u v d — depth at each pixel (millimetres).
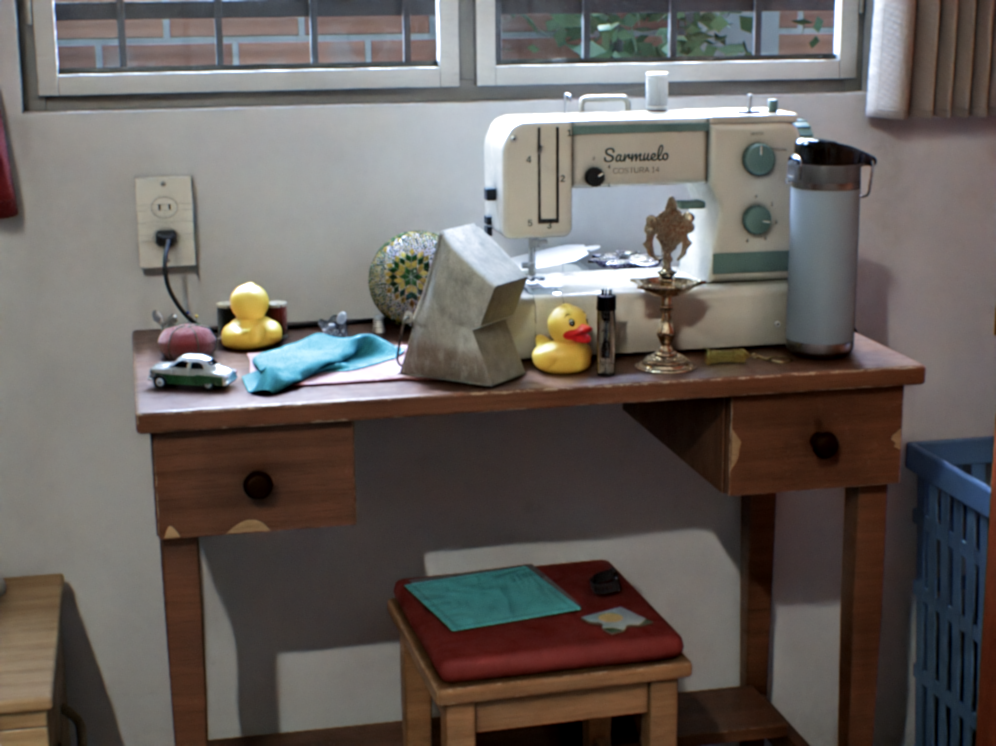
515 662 1879
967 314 2481
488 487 2377
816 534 2506
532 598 2039
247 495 1812
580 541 2426
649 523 2443
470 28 2279
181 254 2178
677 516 2450
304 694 2385
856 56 2383
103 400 2232
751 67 2353
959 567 2340
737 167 2023
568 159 1976
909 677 2596
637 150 1999
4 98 2121
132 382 2235
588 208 2319
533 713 1914
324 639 2373
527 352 1988
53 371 2209
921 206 2427
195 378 1864
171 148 2179
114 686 2322
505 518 2393
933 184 2423
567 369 1926
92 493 2256
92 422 2235
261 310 2074
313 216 2239
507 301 1888
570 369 1927
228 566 2319
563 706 1921
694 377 1909
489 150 2023
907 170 2410
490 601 2030
